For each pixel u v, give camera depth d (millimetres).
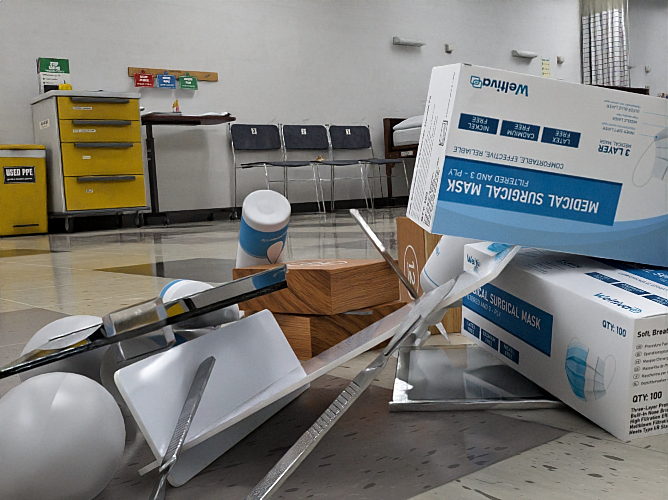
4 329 938
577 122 453
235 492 366
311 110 6952
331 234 2802
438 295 326
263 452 422
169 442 385
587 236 468
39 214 5073
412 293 694
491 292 525
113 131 5233
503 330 514
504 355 515
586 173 460
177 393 413
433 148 474
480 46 8377
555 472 367
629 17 10232
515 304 497
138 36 5900
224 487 374
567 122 453
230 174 6434
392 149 7350
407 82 7698
